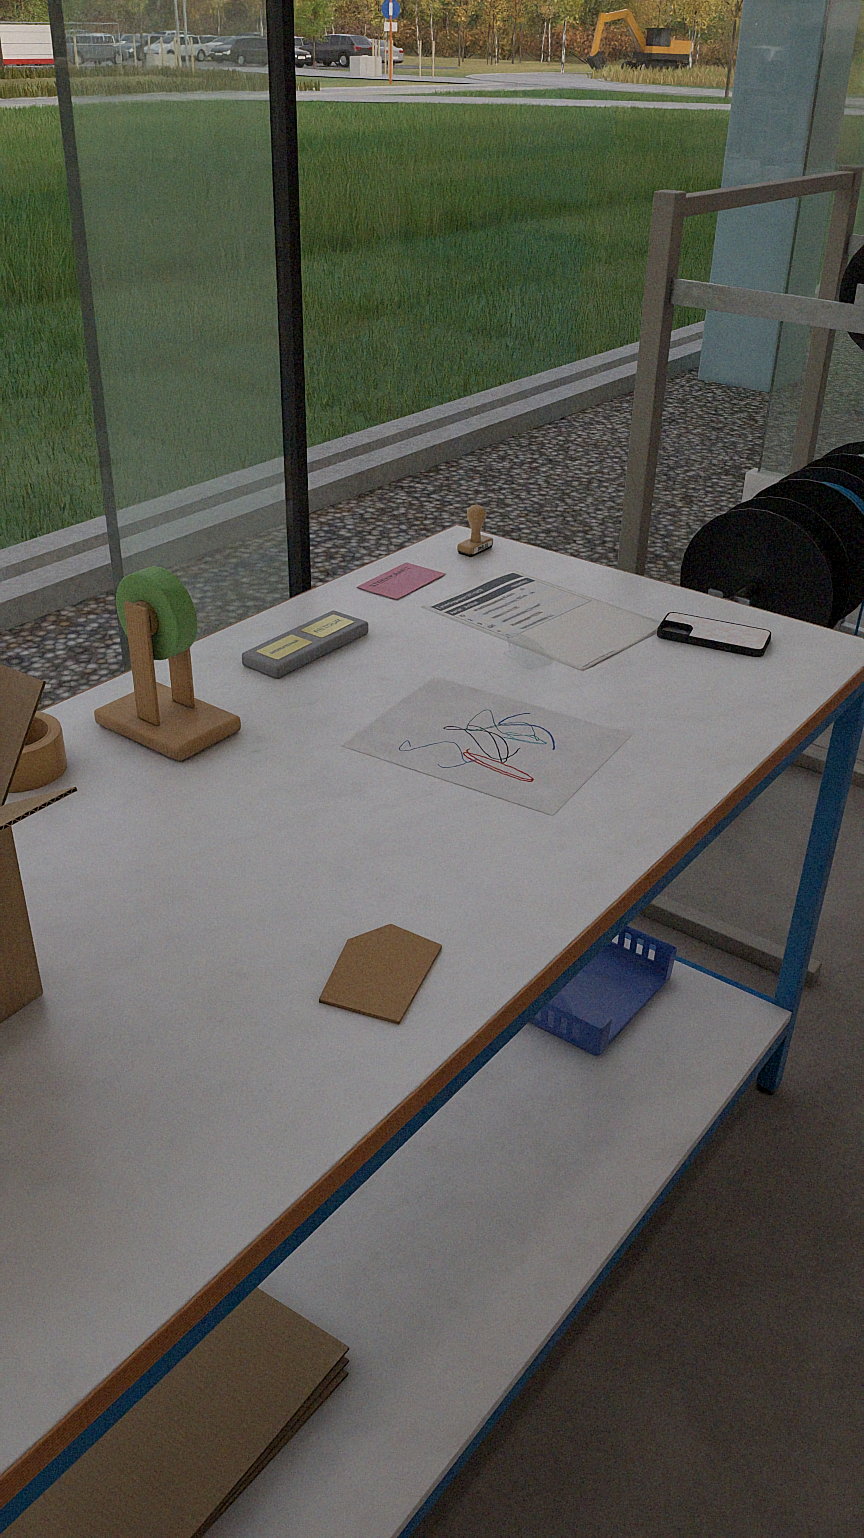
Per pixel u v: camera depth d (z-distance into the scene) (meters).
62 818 1.313
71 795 1.352
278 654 1.620
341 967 1.110
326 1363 1.469
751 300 1.948
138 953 1.126
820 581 2.189
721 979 2.152
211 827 1.305
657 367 2.076
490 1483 1.570
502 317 8.296
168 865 1.244
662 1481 1.576
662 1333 1.761
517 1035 1.995
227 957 1.124
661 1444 1.619
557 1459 1.599
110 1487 1.332
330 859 1.260
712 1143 2.069
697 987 2.105
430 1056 1.022
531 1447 1.612
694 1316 1.785
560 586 1.890
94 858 1.252
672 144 19.324
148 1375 0.817
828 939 2.545
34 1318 0.804
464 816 1.334
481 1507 1.543
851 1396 1.681
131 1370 0.786
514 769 1.419
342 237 10.644
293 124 1.660
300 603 1.812
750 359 6.657
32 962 1.050
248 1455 1.370
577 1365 1.715
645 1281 1.835
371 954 1.126
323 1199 0.920
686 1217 1.937
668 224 1.961
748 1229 1.919
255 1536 1.316
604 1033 1.933
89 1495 1.324
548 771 1.417
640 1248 1.886
